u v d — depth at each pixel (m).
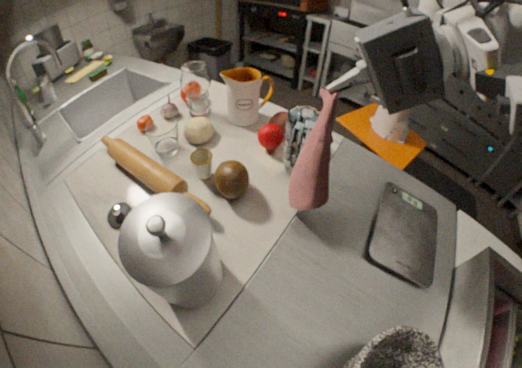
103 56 1.070
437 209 0.457
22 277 0.155
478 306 0.225
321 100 2.427
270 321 0.321
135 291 0.337
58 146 0.567
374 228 0.407
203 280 0.258
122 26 1.356
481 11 0.104
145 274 0.213
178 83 0.780
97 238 0.391
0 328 0.077
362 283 0.357
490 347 0.226
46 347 0.115
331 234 0.419
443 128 1.651
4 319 0.088
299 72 2.522
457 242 0.405
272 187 0.486
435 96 0.209
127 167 0.462
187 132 0.541
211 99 0.702
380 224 0.412
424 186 0.503
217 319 0.321
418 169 1.809
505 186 1.374
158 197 0.275
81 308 0.222
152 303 0.327
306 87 2.606
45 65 0.823
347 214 0.448
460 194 1.642
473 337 0.197
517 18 0.081
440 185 1.702
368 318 0.317
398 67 0.195
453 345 0.231
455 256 0.387
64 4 0.871
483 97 0.139
